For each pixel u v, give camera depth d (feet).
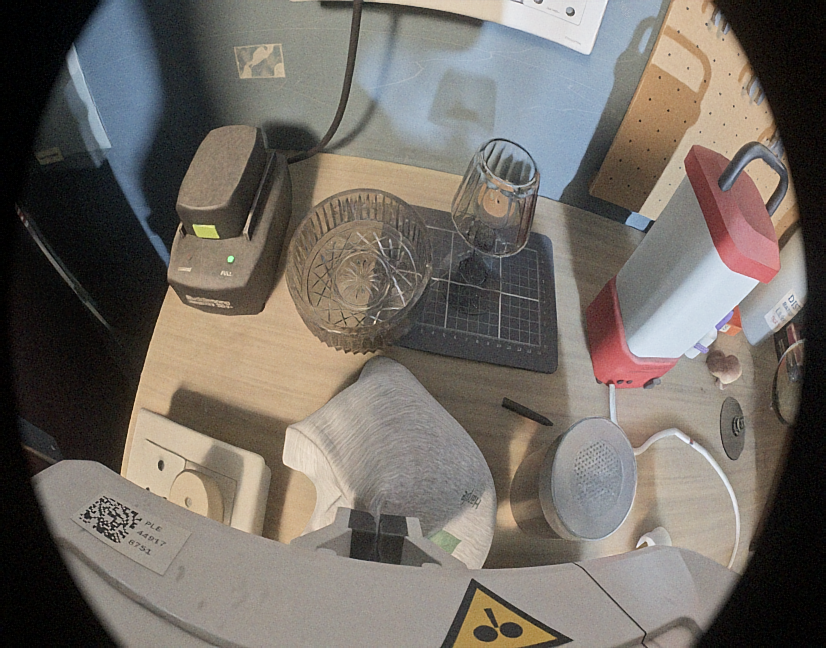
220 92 1.137
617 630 0.170
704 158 0.549
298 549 0.255
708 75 0.670
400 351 1.060
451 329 1.087
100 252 2.250
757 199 0.512
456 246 1.202
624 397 1.044
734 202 0.482
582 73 0.907
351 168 1.321
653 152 0.982
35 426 0.673
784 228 0.912
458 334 1.082
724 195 0.502
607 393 1.047
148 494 0.242
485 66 0.980
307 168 1.311
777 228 0.938
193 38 0.933
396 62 1.019
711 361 1.058
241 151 0.937
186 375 0.975
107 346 2.936
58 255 2.451
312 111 1.203
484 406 1.013
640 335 0.838
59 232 2.080
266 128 1.277
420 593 0.227
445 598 0.223
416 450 0.541
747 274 0.510
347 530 0.355
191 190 0.875
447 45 0.947
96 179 1.537
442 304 1.117
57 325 1.622
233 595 0.176
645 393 1.052
